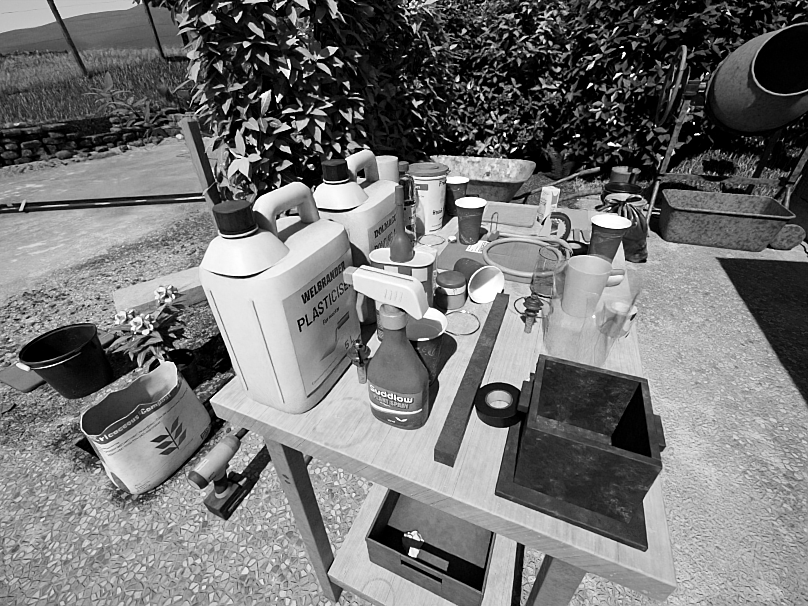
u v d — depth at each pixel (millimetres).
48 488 1330
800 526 1142
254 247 398
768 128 2453
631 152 3852
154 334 1431
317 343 489
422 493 433
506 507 400
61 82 7334
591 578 1046
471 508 407
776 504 1199
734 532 1134
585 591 1021
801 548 1091
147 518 1228
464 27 4155
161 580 1077
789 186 2687
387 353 431
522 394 409
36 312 2336
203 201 4194
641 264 2599
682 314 2086
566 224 924
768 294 2228
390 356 431
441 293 710
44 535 1194
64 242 3303
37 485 1341
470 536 956
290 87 1670
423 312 390
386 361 438
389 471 440
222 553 1132
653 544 365
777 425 1451
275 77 1560
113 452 1159
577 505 388
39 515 1249
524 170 2814
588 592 1019
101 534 1190
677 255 2696
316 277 457
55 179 5353
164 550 1144
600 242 802
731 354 1798
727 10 3104
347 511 1226
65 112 7064
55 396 1712
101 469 1387
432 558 917
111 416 1263
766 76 2625
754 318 2033
